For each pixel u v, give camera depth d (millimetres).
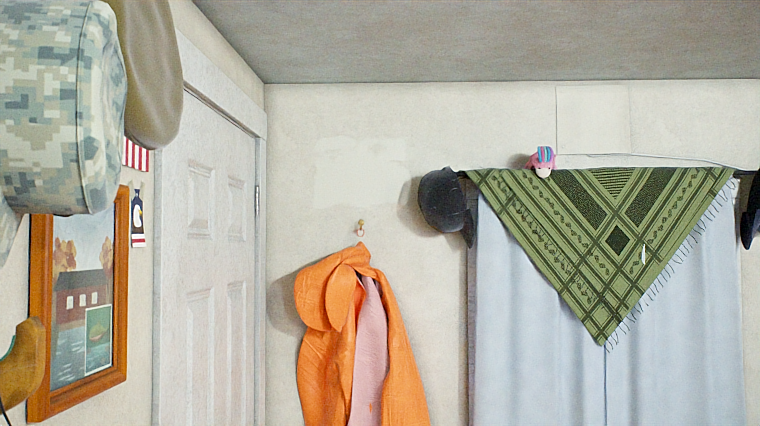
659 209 2242
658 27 1796
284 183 2399
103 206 659
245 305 2118
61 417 979
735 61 2134
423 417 2275
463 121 2389
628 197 2247
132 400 1234
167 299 1368
